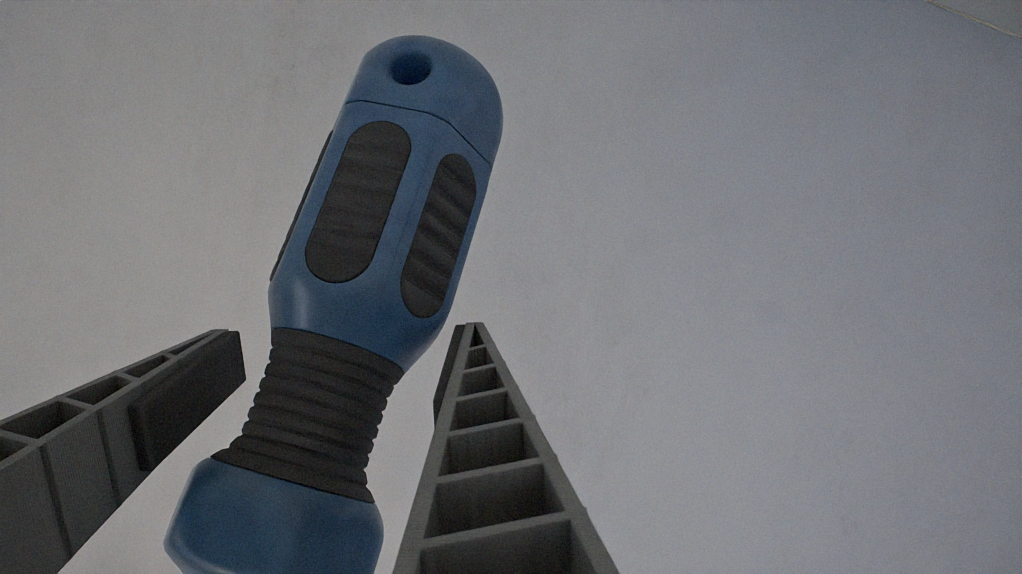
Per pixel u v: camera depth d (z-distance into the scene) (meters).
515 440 0.072
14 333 0.353
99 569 0.366
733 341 0.361
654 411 0.363
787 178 0.354
